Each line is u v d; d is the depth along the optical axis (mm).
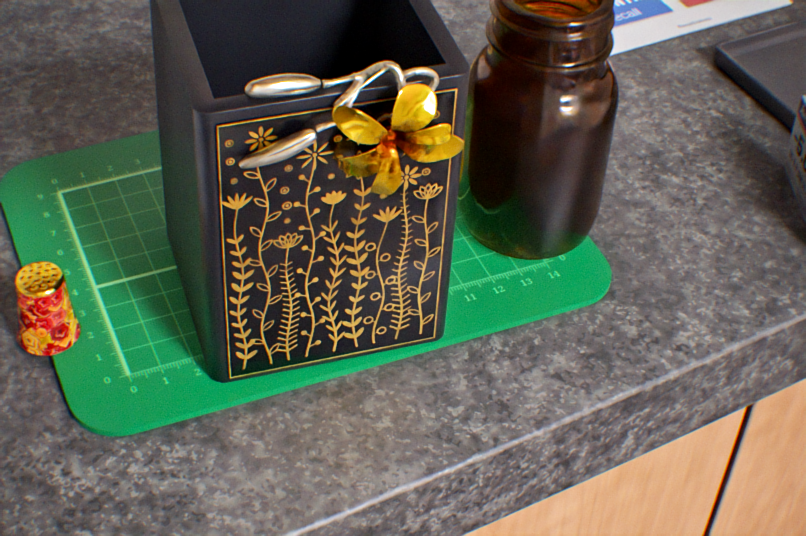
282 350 421
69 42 552
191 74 367
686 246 483
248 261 393
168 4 390
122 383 423
